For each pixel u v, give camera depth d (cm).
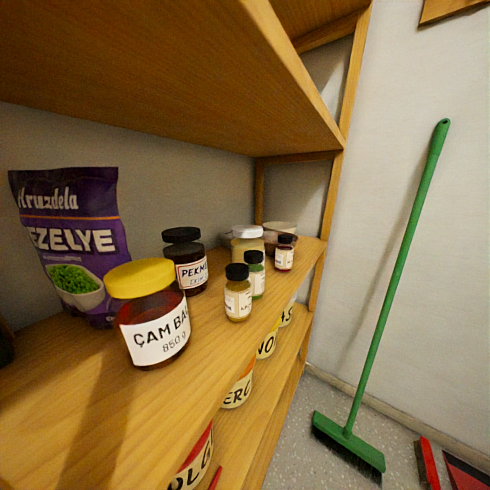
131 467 15.1
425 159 54.2
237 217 79.7
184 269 34.2
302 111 28.4
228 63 16.9
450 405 72.3
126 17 12.2
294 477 70.2
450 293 61.0
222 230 72.6
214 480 36.1
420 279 64.4
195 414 18.5
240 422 47.5
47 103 24.8
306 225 81.2
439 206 55.8
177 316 22.1
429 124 51.5
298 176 76.2
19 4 11.2
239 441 44.0
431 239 59.3
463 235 54.9
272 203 87.1
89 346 26.4
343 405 92.8
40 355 25.1
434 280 62.3
